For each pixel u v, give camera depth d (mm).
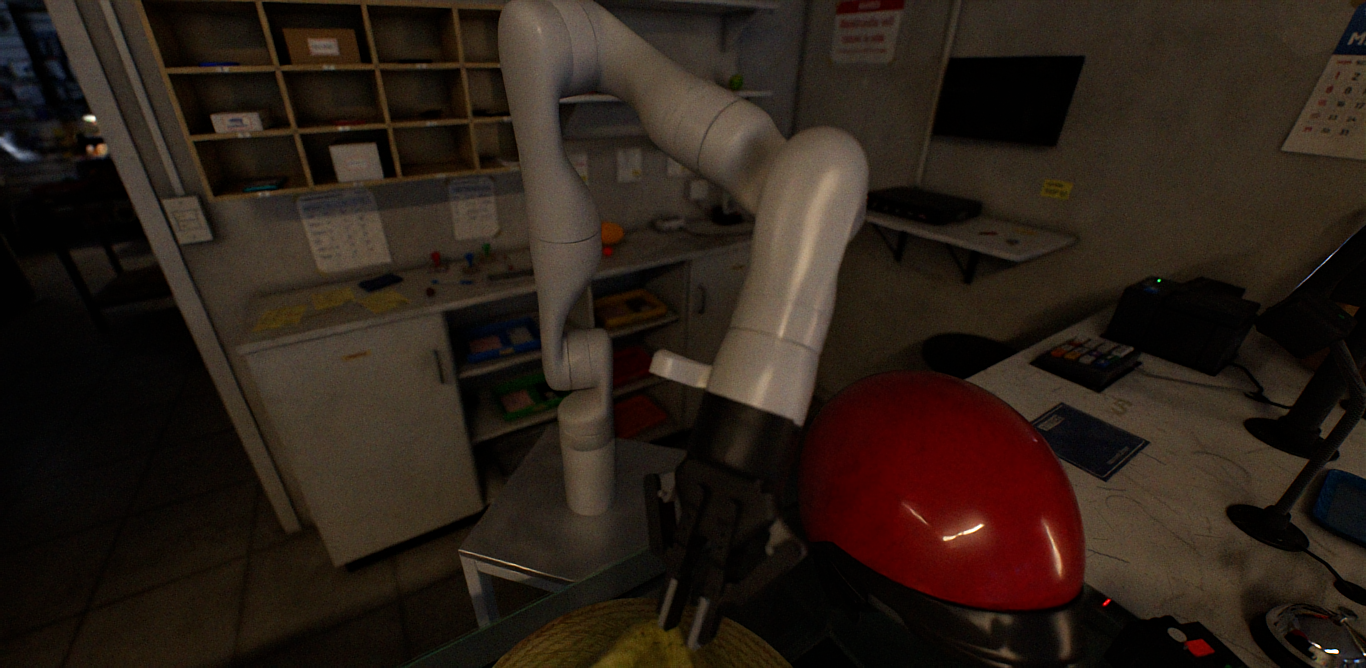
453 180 1636
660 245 1879
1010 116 1459
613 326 1854
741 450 330
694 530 357
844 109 2021
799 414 341
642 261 1720
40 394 2634
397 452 1532
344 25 1332
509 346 1661
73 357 2996
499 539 817
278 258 1476
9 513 1889
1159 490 689
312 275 1539
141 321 3445
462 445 1639
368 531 1588
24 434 2327
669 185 2062
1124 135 1302
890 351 2106
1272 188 1097
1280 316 552
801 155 336
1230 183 1154
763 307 345
